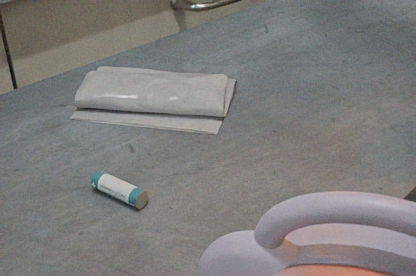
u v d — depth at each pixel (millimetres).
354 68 697
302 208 260
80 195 543
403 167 556
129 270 472
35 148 600
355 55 720
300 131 605
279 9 826
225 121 624
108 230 507
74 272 472
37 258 485
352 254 267
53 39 816
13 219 522
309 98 651
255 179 551
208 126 614
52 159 585
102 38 857
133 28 879
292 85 673
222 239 286
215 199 532
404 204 248
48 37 810
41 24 797
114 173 565
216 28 789
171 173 562
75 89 684
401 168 555
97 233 504
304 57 721
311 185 541
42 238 502
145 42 901
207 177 555
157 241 495
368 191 532
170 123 621
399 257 265
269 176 553
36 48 807
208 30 785
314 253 273
